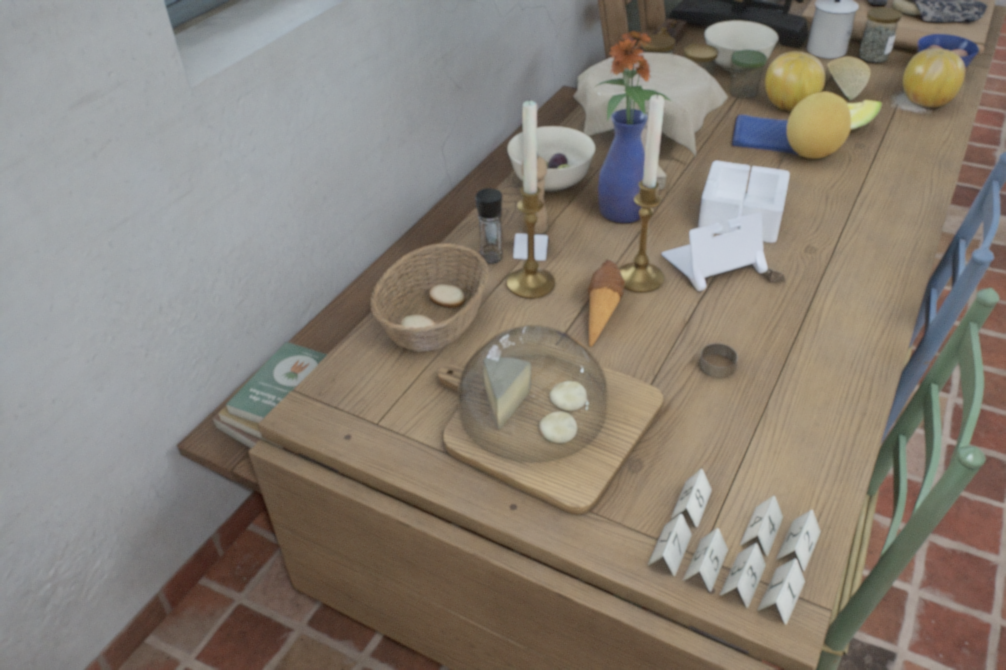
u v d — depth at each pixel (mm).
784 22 2457
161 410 1795
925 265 1685
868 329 1550
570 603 1207
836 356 1499
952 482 1118
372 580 1480
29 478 1551
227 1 1902
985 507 2176
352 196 2168
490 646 1411
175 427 1848
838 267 1688
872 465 1317
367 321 1603
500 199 1636
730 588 1140
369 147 2170
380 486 1339
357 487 1354
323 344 2026
